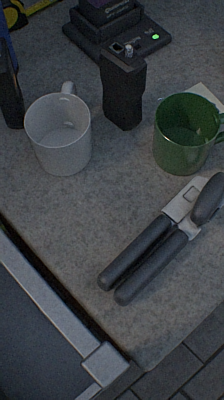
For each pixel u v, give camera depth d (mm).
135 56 466
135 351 467
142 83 492
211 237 520
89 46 619
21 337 835
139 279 466
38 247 517
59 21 666
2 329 841
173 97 513
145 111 593
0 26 518
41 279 301
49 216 532
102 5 568
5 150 570
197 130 565
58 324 288
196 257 511
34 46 644
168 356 1212
